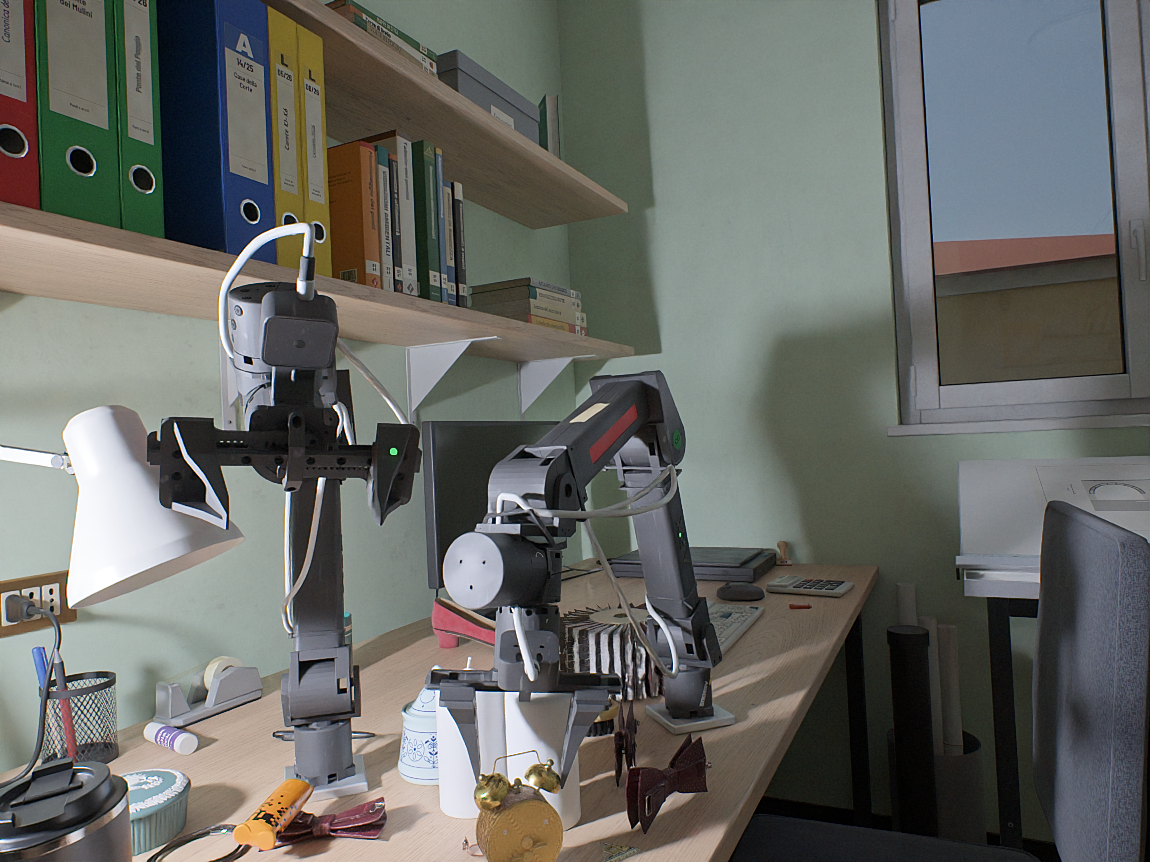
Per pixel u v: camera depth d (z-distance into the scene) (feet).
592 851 2.294
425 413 5.855
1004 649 5.316
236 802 2.726
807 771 7.119
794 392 7.163
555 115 6.535
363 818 2.443
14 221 2.425
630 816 2.414
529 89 7.594
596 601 5.824
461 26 6.565
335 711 2.743
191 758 3.144
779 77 7.217
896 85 7.059
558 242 7.991
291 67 3.513
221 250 3.155
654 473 2.967
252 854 2.366
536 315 5.706
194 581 4.036
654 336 7.771
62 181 2.578
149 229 2.847
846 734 6.968
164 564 2.501
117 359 3.726
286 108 3.473
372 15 4.260
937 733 6.315
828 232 7.026
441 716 2.568
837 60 6.988
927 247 6.883
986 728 6.474
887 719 6.815
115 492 2.170
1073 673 2.916
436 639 4.900
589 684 2.268
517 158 5.604
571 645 3.727
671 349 7.692
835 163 6.998
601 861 2.237
